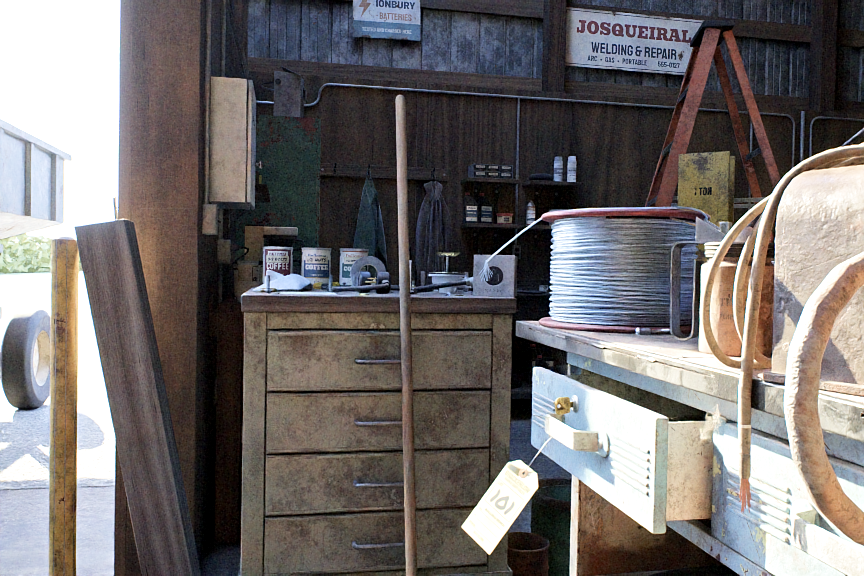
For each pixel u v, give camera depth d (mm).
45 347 5524
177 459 2286
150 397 2163
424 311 2020
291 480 1966
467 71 5723
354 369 1992
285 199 4126
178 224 2386
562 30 5679
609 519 1235
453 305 2036
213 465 3058
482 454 2069
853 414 524
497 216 5477
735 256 790
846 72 6383
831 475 349
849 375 558
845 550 553
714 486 787
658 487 784
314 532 1981
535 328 1192
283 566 1967
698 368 721
